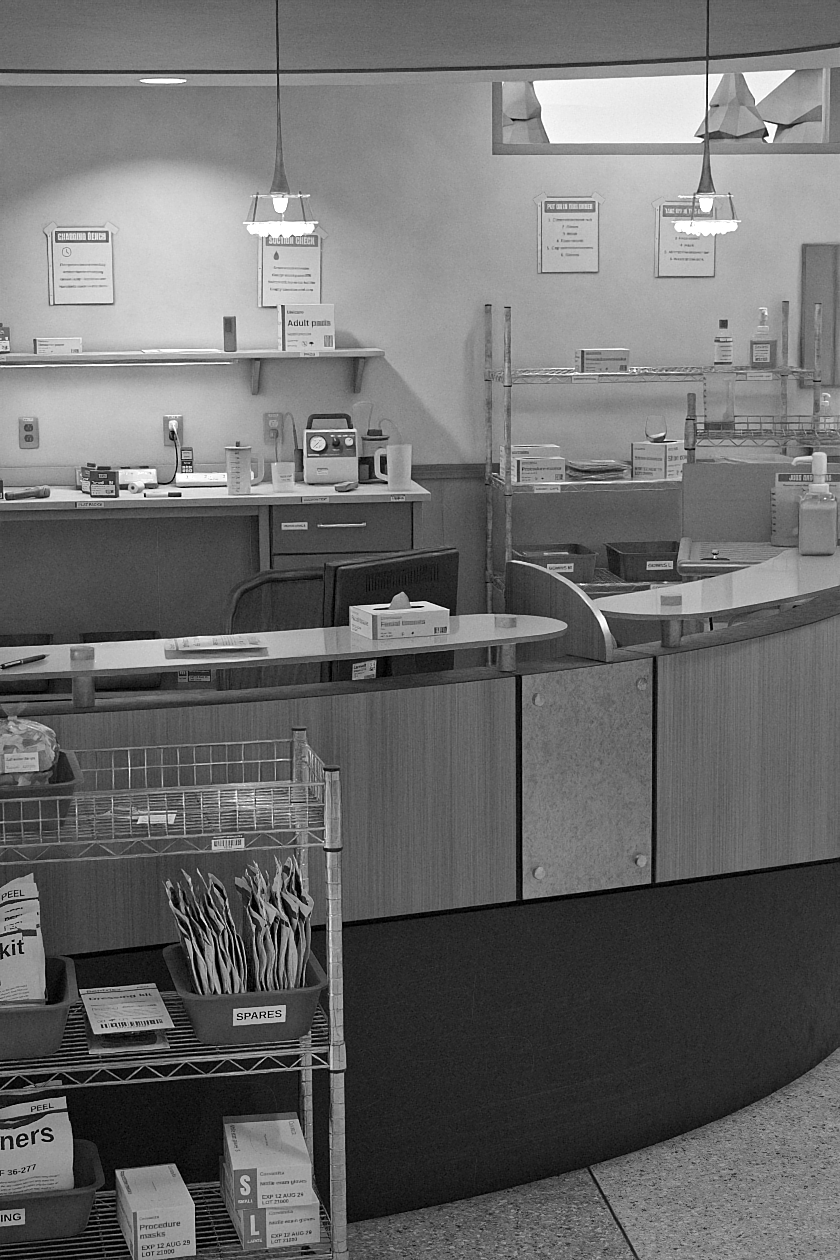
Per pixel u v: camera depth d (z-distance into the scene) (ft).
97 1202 13.731
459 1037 14.469
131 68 26.224
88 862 13.405
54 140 28.954
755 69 26.576
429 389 30.045
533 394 30.238
